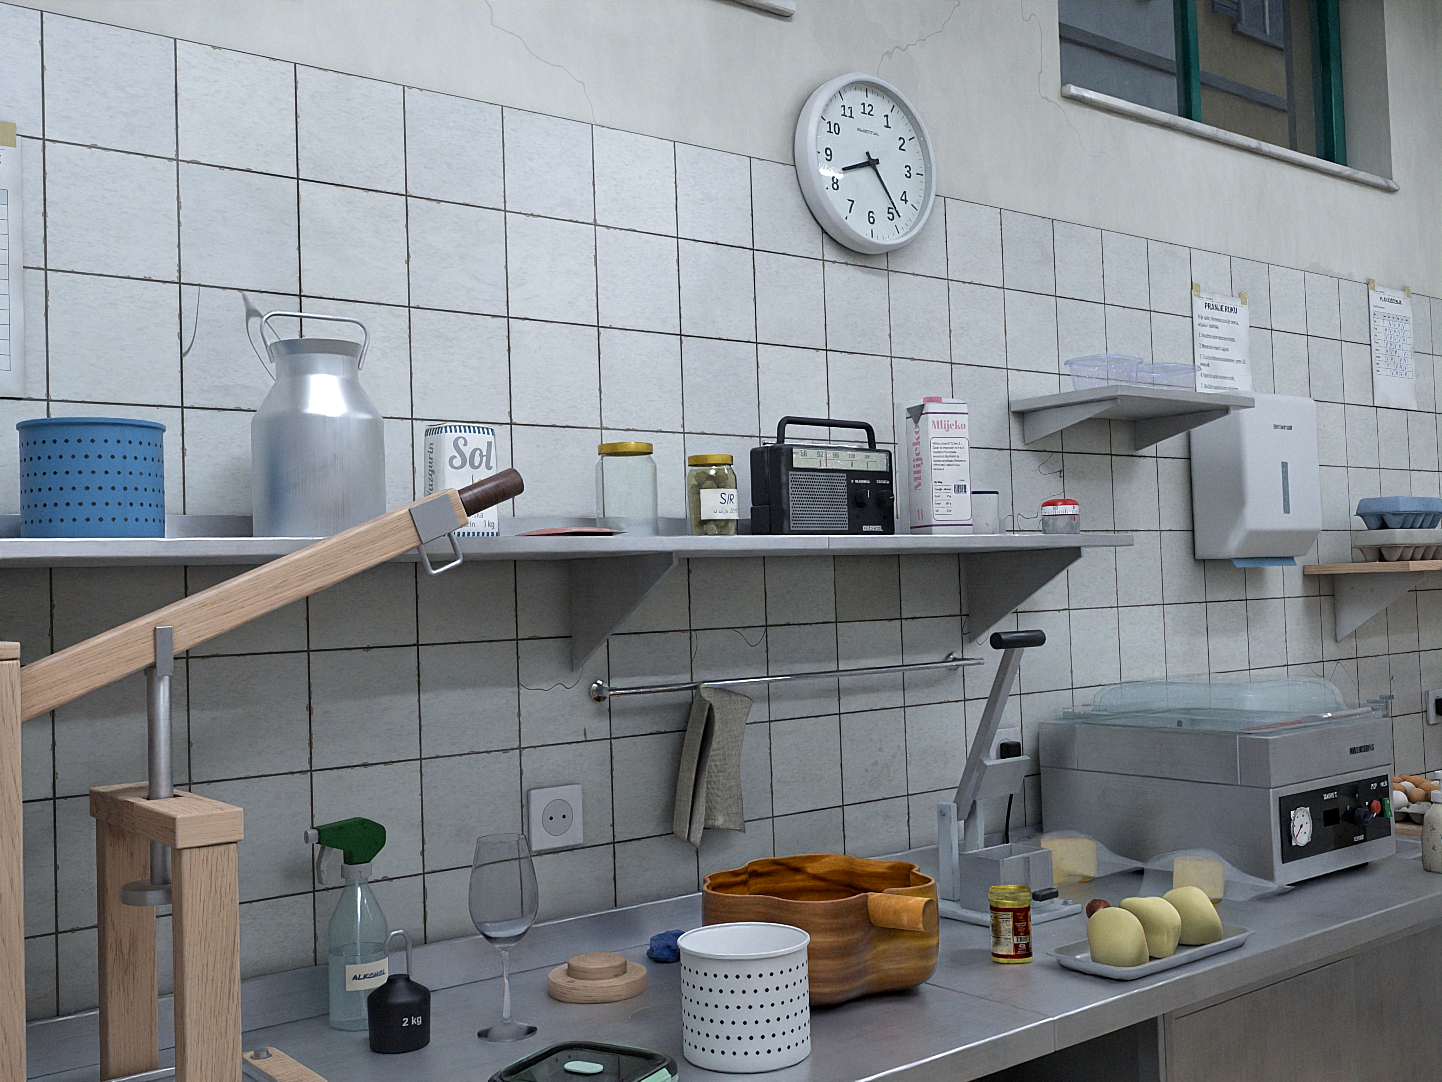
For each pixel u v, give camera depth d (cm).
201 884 125.7
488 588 196.6
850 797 235.9
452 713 192.3
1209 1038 191.0
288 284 181.2
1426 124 372.8
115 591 166.5
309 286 182.9
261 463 161.8
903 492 233.1
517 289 201.7
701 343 221.4
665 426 216.4
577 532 180.0
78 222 166.0
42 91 164.3
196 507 172.7
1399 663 349.2
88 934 162.9
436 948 187.2
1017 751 256.5
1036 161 274.4
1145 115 293.8
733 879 191.1
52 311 163.8
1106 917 187.3
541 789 199.0
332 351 164.1
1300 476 300.9
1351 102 368.6
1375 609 323.8
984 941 203.1
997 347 263.9
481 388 197.4
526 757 198.9
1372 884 231.4
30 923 159.3
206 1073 125.1
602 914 203.2
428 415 192.3
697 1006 153.4
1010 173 269.5
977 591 253.4
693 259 221.3
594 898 204.6
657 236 217.2
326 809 180.9
